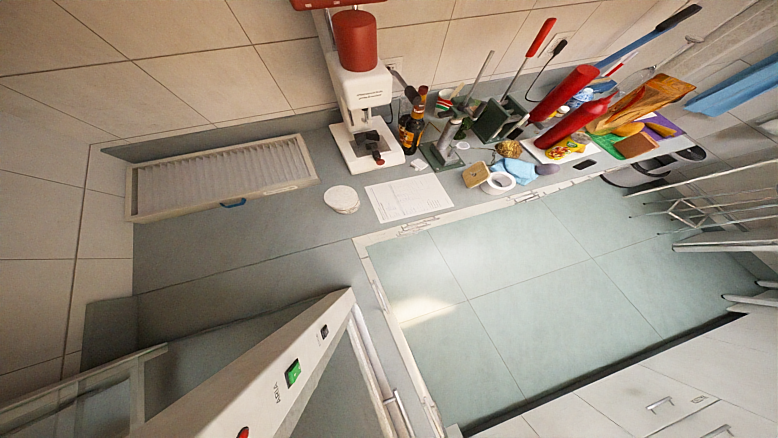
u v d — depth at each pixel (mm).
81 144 537
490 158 696
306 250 551
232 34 411
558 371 1176
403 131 634
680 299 1355
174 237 556
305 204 607
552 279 1386
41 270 384
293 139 662
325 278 523
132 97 472
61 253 418
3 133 416
